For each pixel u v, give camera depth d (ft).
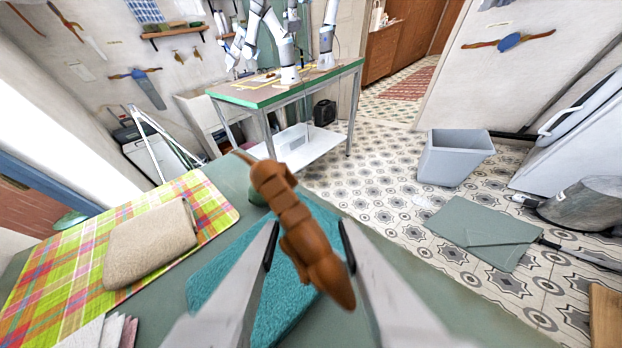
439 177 4.416
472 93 5.201
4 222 4.247
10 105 2.780
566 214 3.333
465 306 0.630
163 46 5.507
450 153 3.918
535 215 3.688
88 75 4.928
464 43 4.855
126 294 0.875
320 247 0.270
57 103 3.669
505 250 3.264
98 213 3.811
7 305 0.963
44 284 1.011
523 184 3.996
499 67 4.674
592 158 3.293
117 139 5.292
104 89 5.187
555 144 3.536
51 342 0.792
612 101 2.970
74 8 4.445
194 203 1.298
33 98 3.003
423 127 6.498
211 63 6.422
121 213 1.360
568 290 2.837
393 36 10.468
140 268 0.894
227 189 1.368
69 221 4.158
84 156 3.414
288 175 0.367
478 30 4.616
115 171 3.779
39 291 0.985
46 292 0.972
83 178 3.546
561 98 4.362
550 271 3.017
